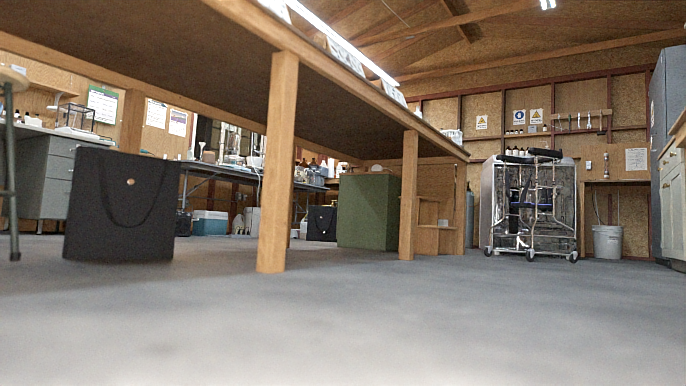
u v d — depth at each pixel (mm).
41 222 2878
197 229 4338
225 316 708
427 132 2602
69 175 2990
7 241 2126
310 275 1372
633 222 4665
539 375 494
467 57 5951
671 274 2460
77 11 1376
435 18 5400
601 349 631
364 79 1866
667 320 913
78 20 1440
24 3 1344
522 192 3135
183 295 883
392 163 3835
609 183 4488
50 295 806
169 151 4497
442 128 6032
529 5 3693
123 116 1971
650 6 4003
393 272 1628
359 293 1045
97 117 3821
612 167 4748
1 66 1249
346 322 714
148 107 4287
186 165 3871
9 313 649
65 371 424
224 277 1204
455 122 5936
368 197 3446
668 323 878
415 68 6387
